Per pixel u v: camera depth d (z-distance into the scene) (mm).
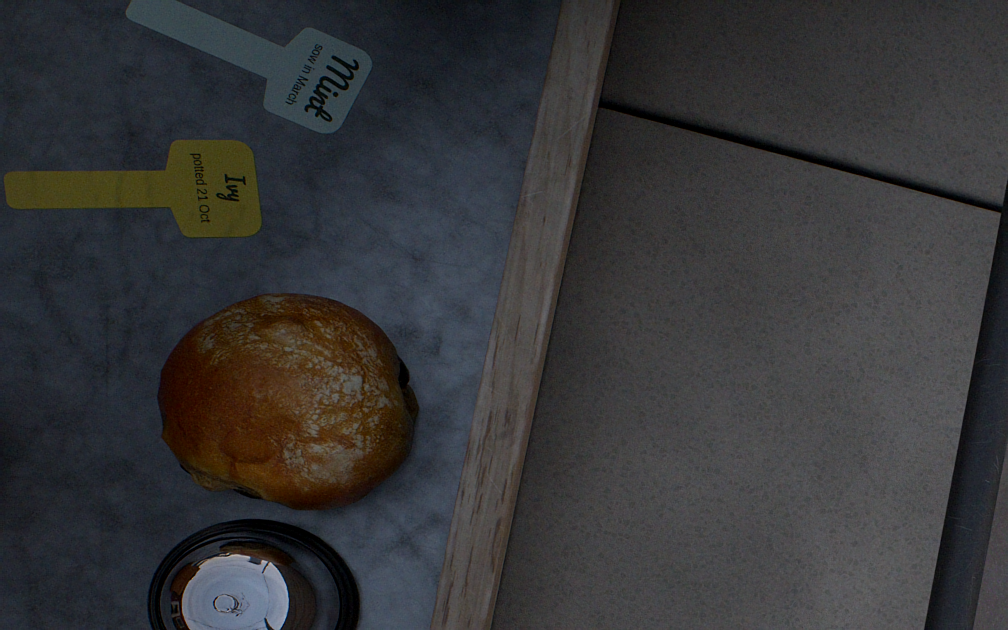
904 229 712
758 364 687
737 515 685
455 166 545
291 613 487
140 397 509
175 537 514
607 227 662
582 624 661
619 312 665
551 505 656
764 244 688
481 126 548
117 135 505
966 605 534
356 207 533
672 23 671
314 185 528
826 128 697
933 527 719
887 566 711
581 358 659
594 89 476
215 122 516
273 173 523
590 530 662
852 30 701
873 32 704
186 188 513
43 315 498
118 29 504
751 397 687
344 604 522
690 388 676
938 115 717
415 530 542
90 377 504
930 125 715
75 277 501
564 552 658
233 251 519
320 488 493
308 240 527
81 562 504
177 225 512
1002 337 537
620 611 667
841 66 699
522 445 484
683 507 676
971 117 723
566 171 472
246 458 478
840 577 703
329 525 532
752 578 688
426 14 540
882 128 707
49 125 497
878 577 710
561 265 520
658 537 672
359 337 491
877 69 705
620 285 665
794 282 693
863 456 706
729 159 681
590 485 661
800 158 705
